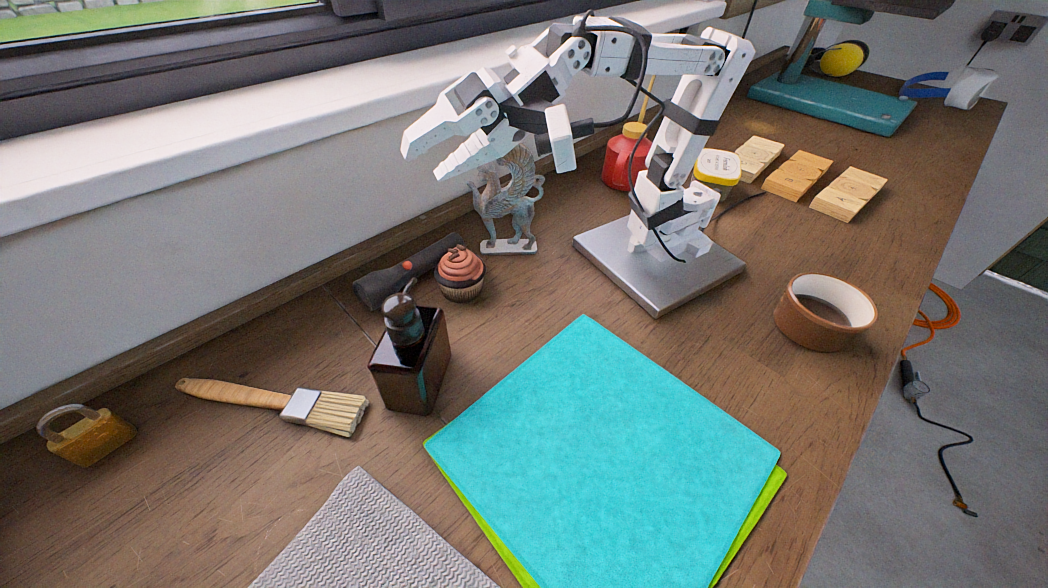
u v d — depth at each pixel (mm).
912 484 1224
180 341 426
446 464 353
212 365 427
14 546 309
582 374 421
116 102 387
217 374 419
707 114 386
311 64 485
